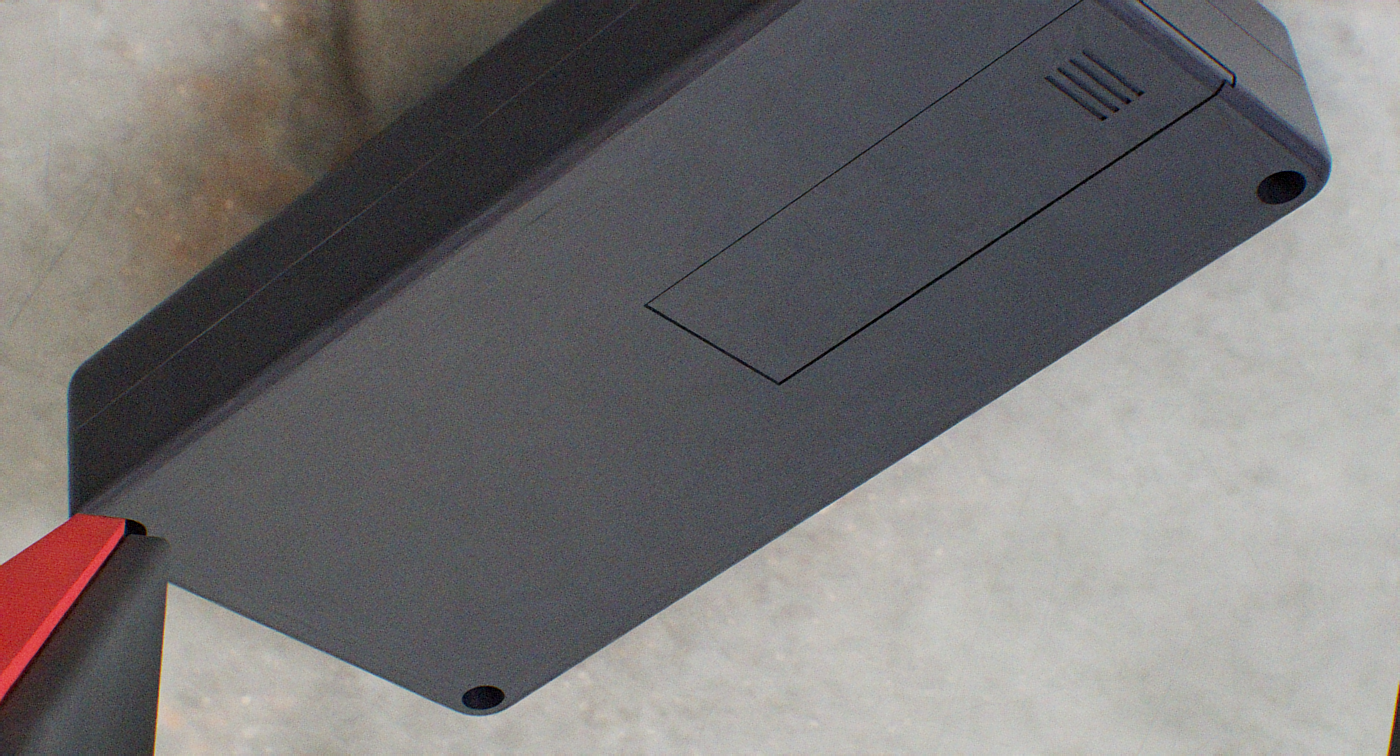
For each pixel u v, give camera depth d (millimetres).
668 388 359
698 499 376
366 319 343
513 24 375
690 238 339
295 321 349
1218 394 390
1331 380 386
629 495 373
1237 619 408
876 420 368
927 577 412
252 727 444
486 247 336
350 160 354
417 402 355
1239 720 418
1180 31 327
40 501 426
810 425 367
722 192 334
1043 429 396
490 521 374
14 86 390
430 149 344
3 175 397
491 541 377
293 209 358
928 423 370
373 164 350
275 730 443
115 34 384
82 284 405
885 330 355
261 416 353
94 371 373
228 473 360
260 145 389
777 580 416
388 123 385
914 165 335
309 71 382
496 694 405
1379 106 364
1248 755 421
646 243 339
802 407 364
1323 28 360
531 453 365
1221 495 398
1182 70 329
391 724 440
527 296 343
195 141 390
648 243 339
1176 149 338
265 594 379
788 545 412
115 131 391
